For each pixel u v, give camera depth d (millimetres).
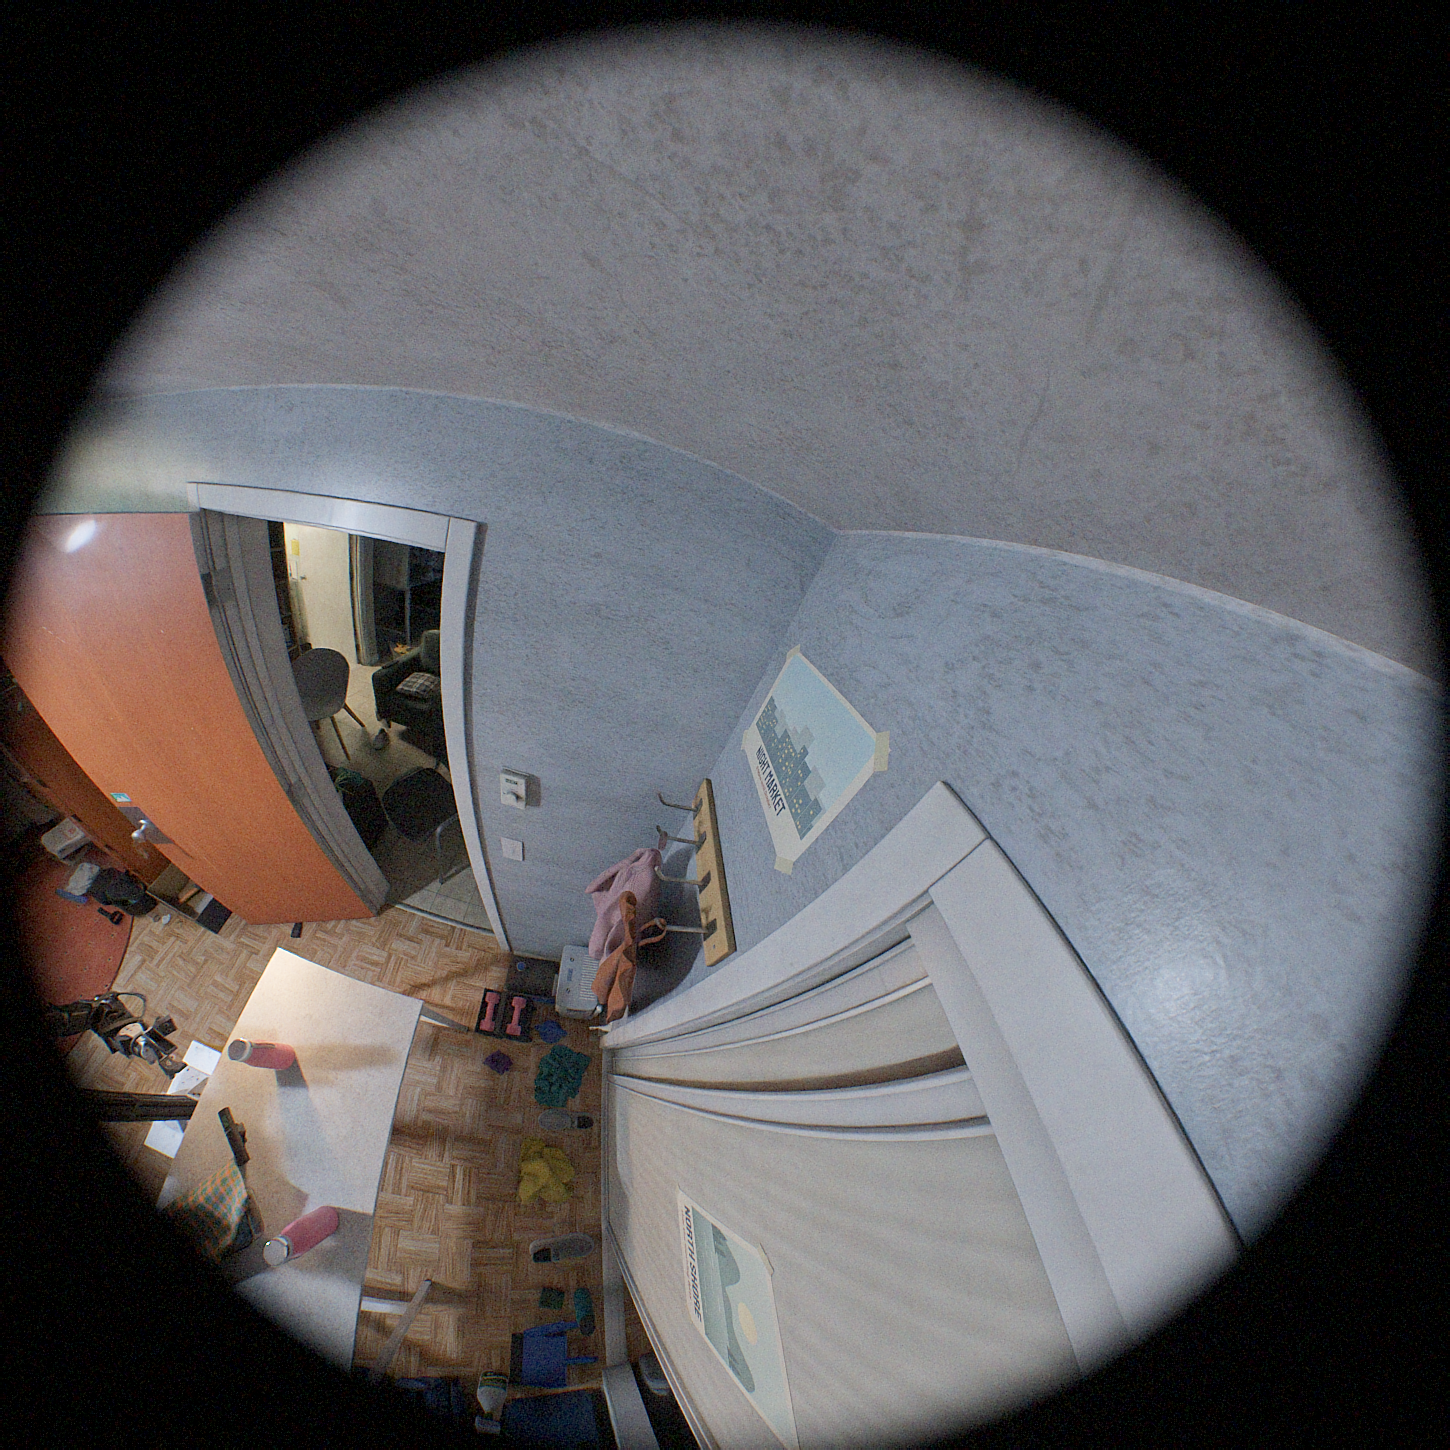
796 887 343
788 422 193
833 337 84
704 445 321
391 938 1048
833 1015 292
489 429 286
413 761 1949
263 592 338
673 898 749
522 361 162
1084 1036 63
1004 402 70
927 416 110
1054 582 143
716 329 103
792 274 54
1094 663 117
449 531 354
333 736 1615
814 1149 180
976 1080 106
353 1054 341
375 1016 453
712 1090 366
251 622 325
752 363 129
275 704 462
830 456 223
